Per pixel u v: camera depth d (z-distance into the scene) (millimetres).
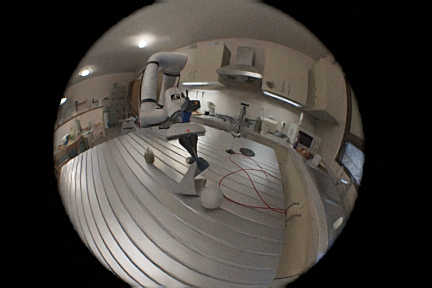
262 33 544
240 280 57
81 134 569
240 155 595
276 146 909
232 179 389
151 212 203
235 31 722
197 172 318
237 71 911
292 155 640
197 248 146
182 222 213
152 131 689
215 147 628
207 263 111
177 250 131
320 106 465
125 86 2864
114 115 2831
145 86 317
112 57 747
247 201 293
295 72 606
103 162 286
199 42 1259
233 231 204
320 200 191
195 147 294
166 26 541
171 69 422
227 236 182
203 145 627
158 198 251
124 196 209
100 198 150
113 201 174
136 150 459
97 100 1777
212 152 570
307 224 175
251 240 166
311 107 678
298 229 211
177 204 251
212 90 1616
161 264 83
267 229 191
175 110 289
